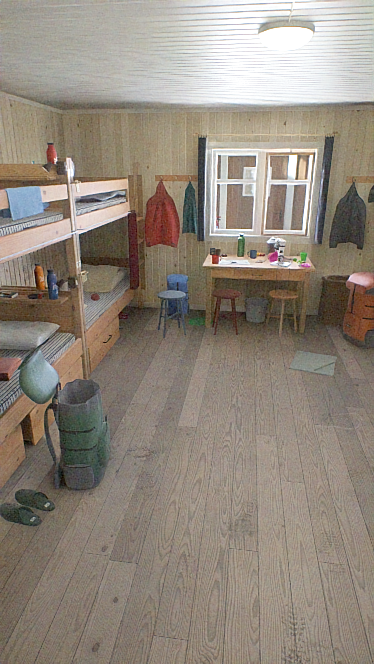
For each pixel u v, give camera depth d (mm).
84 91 3771
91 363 3821
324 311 4996
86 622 1749
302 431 3021
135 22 1983
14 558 2032
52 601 1832
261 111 4690
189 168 5004
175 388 3604
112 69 2922
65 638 1688
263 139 4786
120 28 2073
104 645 1664
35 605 1815
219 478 2561
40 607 1807
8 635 1698
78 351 3511
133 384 3668
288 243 5155
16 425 2587
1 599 1839
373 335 4332
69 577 1939
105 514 2292
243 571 1971
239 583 1914
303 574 1957
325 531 2190
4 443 2456
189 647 1658
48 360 3051
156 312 5495
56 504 2359
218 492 2450
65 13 1863
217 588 1891
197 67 2855
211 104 4517
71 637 1692
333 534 2172
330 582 1920
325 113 4612
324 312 4999
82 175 5210
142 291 5568
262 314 5112
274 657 1625
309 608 1806
